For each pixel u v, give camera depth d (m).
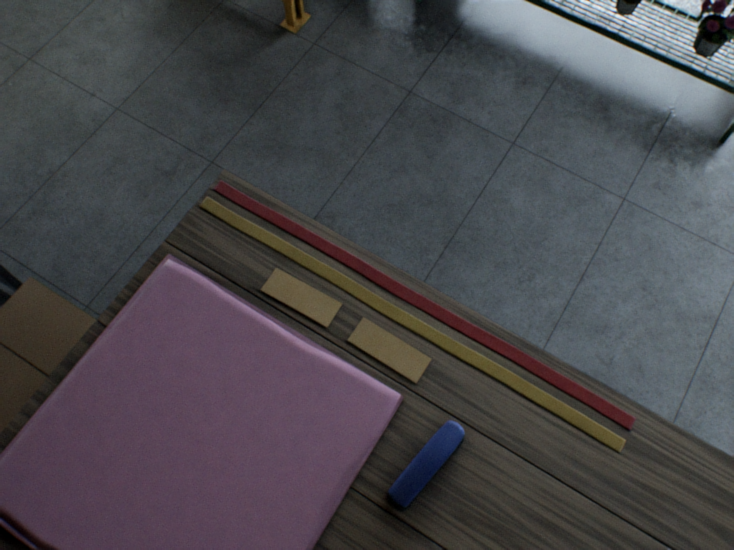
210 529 0.947
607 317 1.980
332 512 0.959
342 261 1.133
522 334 1.954
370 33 2.422
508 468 0.997
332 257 1.136
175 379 1.035
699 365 1.923
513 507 0.975
